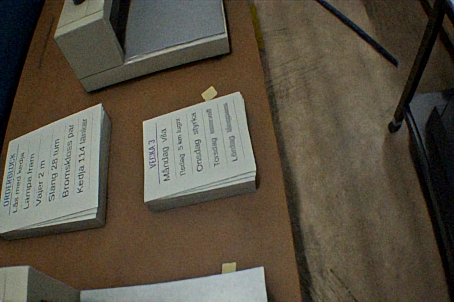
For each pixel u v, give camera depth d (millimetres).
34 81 834
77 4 631
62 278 570
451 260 971
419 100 1248
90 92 763
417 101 1248
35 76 843
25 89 829
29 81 840
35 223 581
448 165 1066
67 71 817
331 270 1245
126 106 720
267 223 554
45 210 589
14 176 643
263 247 538
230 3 808
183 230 574
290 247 530
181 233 573
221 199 587
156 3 768
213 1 731
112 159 665
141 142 670
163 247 567
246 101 668
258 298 382
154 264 556
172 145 600
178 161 584
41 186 616
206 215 579
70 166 623
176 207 595
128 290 411
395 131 1437
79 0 625
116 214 610
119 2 747
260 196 577
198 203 592
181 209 592
